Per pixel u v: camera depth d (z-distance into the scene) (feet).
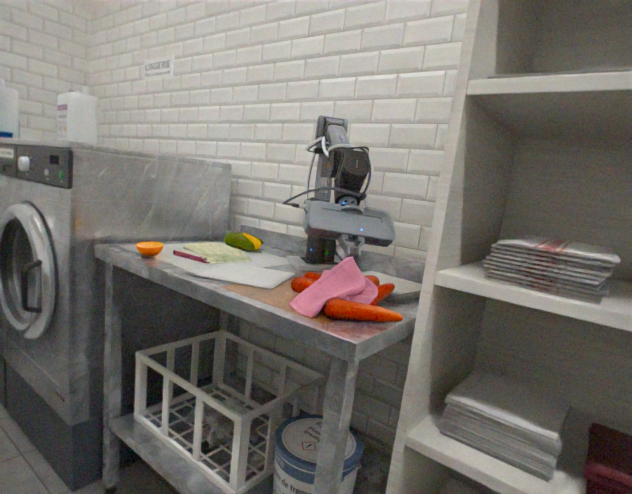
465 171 2.535
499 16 2.470
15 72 7.037
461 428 2.616
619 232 3.035
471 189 2.696
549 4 3.196
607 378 3.146
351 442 3.389
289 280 3.470
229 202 5.708
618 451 2.422
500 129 2.949
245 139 5.429
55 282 4.331
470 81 2.263
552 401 2.779
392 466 2.747
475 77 2.355
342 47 4.424
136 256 3.713
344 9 4.374
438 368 2.924
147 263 3.492
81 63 7.819
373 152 4.292
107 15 7.391
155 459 3.830
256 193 5.375
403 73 4.024
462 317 3.144
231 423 4.174
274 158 5.140
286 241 5.035
